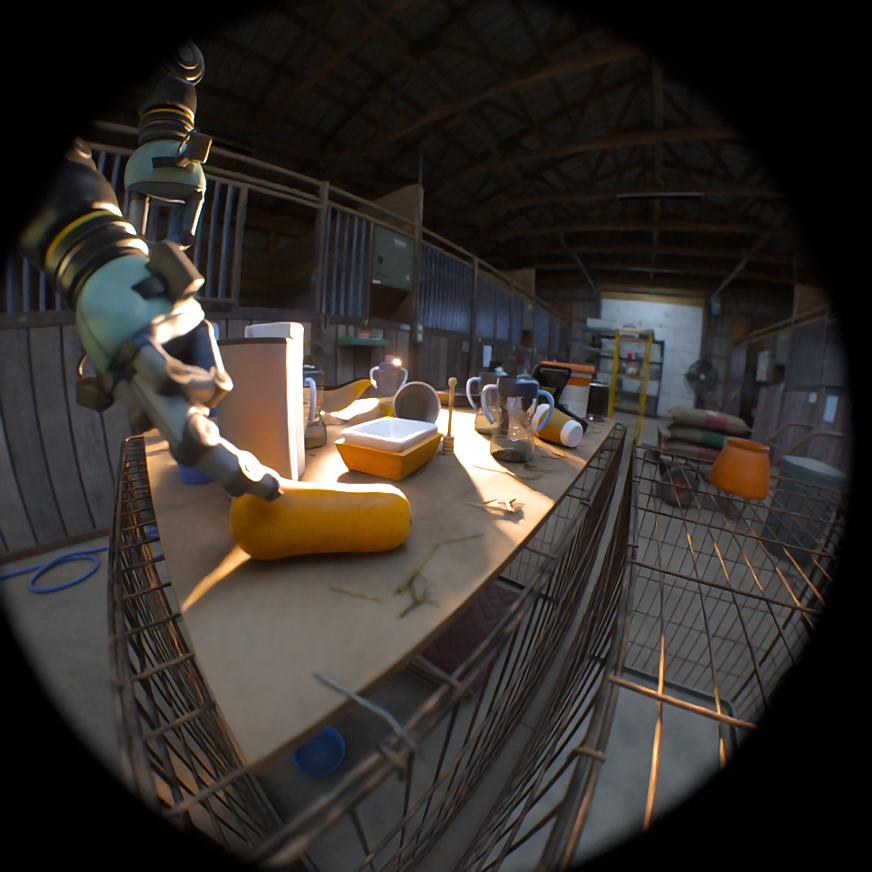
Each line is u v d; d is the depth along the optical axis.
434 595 0.183
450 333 3.546
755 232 2.686
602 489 0.464
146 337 0.113
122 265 0.110
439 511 0.295
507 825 0.394
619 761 0.485
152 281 0.120
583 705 0.672
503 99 3.175
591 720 0.117
